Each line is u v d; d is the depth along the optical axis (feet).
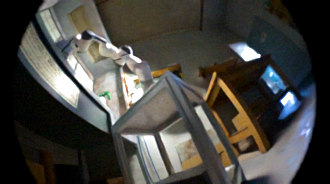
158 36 8.977
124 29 7.477
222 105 4.823
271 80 18.350
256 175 1.117
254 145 3.006
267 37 5.304
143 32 8.336
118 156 1.636
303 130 0.729
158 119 2.357
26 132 1.236
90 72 5.455
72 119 1.941
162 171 3.593
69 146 2.952
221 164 0.777
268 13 3.972
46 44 0.679
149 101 1.469
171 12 7.520
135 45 8.644
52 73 0.816
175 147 3.872
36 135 1.669
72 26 3.049
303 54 2.359
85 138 2.856
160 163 3.781
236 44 7.856
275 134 2.116
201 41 8.061
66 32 3.065
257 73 4.407
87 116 1.433
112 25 6.776
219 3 7.375
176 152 3.966
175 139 4.264
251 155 2.301
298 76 3.478
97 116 1.761
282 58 4.659
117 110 4.476
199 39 8.268
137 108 1.577
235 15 7.623
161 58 7.150
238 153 3.203
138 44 8.673
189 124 1.017
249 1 4.950
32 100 1.009
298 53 2.837
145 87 2.321
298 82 3.599
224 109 4.697
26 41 0.314
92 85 5.455
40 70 0.603
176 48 7.677
